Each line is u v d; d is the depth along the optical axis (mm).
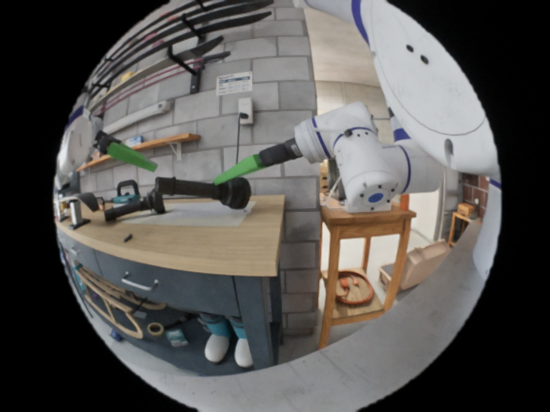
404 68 82
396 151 330
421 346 78
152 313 892
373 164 311
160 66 633
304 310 1038
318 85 3575
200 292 379
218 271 328
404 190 346
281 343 994
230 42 799
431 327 94
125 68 746
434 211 1957
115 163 947
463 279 130
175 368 660
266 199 812
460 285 124
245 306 374
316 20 1454
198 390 65
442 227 1820
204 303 385
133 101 872
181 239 406
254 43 798
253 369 615
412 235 2435
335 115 402
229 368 607
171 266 334
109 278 409
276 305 936
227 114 877
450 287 133
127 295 954
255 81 841
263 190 930
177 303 392
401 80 91
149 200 584
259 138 890
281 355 907
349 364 92
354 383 71
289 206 936
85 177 984
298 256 977
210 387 72
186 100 869
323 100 3630
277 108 861
